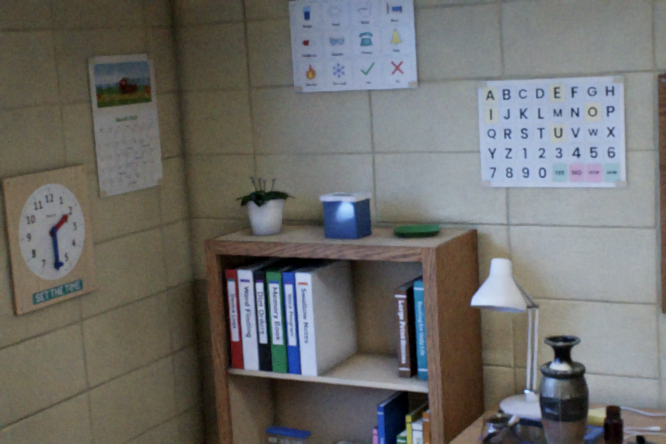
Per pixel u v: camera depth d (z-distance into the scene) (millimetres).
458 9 3174
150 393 3552
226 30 3535
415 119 3288
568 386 2611
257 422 3582
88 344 3293
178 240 3664
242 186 3599
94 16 3288
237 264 3465
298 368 3283
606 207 3070
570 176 3097
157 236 3567
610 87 3008
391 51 3283
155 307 3566
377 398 3486
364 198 3212
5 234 2997
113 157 3366
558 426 2630
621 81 2991
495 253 3239
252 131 3550
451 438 3116
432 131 3269
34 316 3098
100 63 3307
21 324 3055
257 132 3542
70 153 3211
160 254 3583
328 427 3585
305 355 3265
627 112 3003
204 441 3814
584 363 3169
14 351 3034
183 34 3611
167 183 3607
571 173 3094
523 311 2910
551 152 3111
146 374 3533
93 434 3320
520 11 3093
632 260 3060
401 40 3263
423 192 3313
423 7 3221
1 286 2989
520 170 3160
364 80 3338
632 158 3017
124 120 3407
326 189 3461
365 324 3464
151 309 3548
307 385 3596
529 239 3186
